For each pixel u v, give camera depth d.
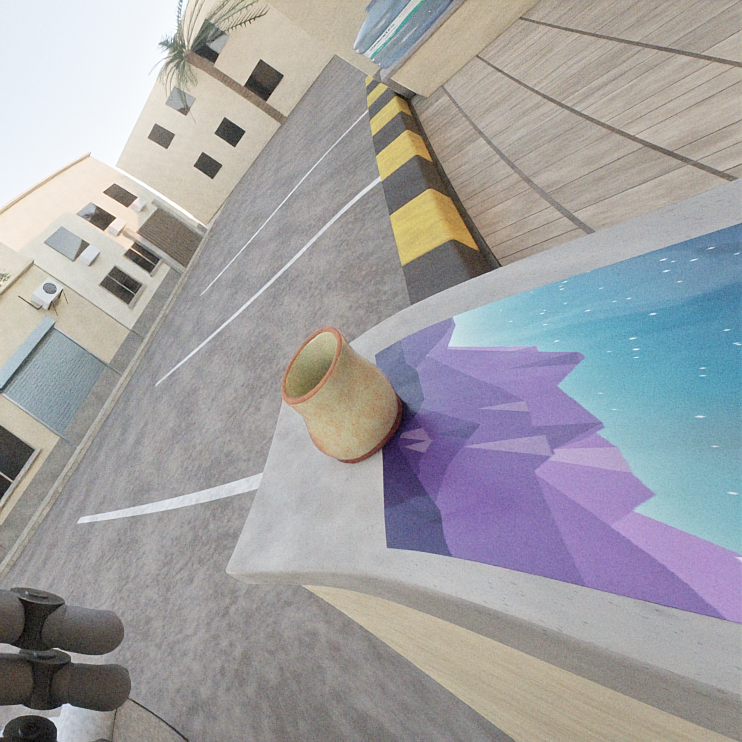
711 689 0.099
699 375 0.125
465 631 0.176
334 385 0.186
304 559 0.199
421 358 0.193
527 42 1.776
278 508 0.272
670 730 0.151
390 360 0.219
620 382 0.133
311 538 0.206
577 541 0.116
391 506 0.159
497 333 0.168
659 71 1.134
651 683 0.107
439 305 0.205
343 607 0.259
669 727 0.150
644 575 0.108
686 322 0.135
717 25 1.116
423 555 0.136
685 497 0.112
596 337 0.145
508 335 0.164
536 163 1.186
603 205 0.945
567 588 0.113
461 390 0.163
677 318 0.137
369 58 2.314
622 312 0.146
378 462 0.184
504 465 0.135
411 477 0.158
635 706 0.151
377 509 0.166
